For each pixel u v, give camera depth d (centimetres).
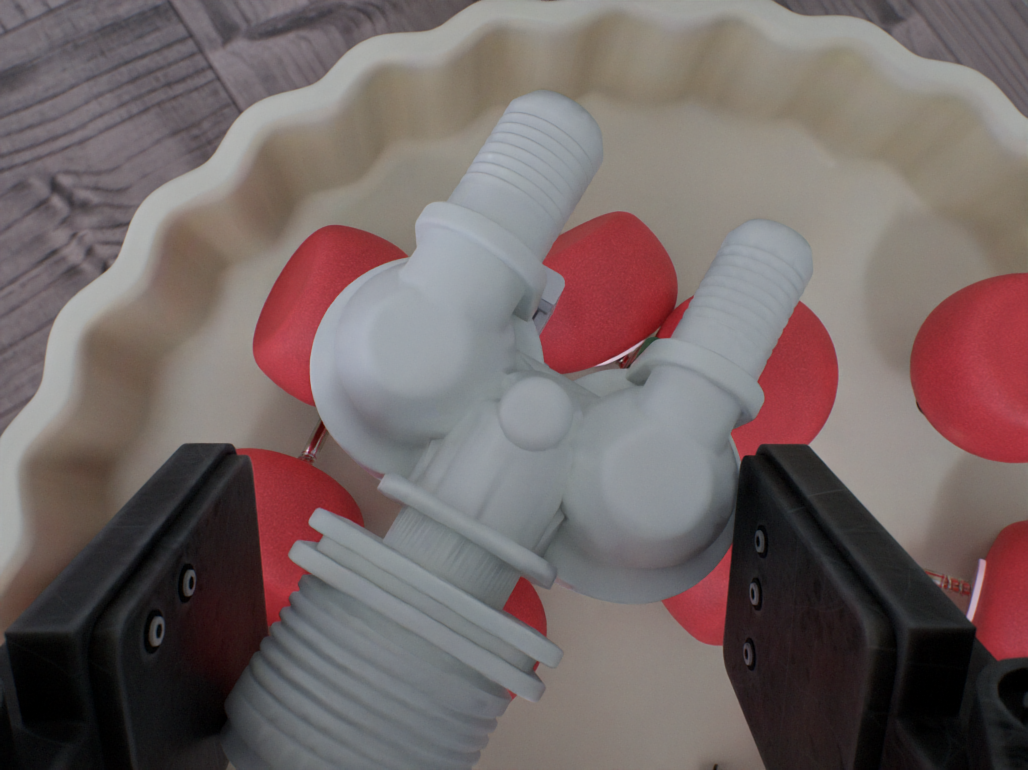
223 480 9.0
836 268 22.1
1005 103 19.2
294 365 17.1
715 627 17.2
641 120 22.4
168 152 22.1
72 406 16.5
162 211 17.2
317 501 16.6
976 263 22.4
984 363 16.7
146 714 7.0
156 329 18.7
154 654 7.2
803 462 9.3
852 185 22.5
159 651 7.3
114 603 6.8
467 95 20.4
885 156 22.2
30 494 16.2
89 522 18.2
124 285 16.9
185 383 20.2
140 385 19.3
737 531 10.3
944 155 20.8
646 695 19.7
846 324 21.8
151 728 7.1
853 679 6.9
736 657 10.3
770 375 16.7
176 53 22.6
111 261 21.4
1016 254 21.4
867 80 19.9
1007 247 21.6
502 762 19.2
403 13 23.3
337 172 20.4
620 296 17.4
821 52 19.5
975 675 7.1
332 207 21.3
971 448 17.8
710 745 19.6
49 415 16.3
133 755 6.8
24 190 21.6
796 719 8.2
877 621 6.7
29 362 20.8
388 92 19.3
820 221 22.3
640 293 17.6
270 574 16.0
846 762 7.1
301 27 23.0
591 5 18.8
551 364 18.5
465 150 21.9
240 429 20.1
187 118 22.3
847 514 8.2
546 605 19.9
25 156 21.7
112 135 22.0
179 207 17.3
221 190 17.5
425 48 18.3
